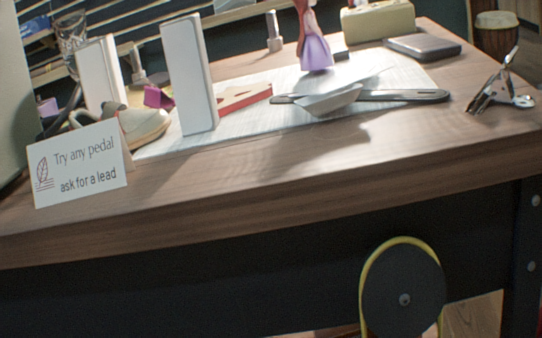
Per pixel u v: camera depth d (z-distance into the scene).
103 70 0.620
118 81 0.701
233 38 2.448
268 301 0.437
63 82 2.611
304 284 0.426
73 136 0.446
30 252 0.416
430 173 0.345
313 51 0.600
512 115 0.358
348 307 0.430
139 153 0.515
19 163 0.533
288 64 0.741
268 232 0.413
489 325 1.174
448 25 2.285
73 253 0.408
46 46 2.563
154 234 0.390
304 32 0.606
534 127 0.327
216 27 2.420
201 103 0.505
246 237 0.417
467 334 1.178
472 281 0.407
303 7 0.594
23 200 0.492
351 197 0.359
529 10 3.880
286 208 0.368
